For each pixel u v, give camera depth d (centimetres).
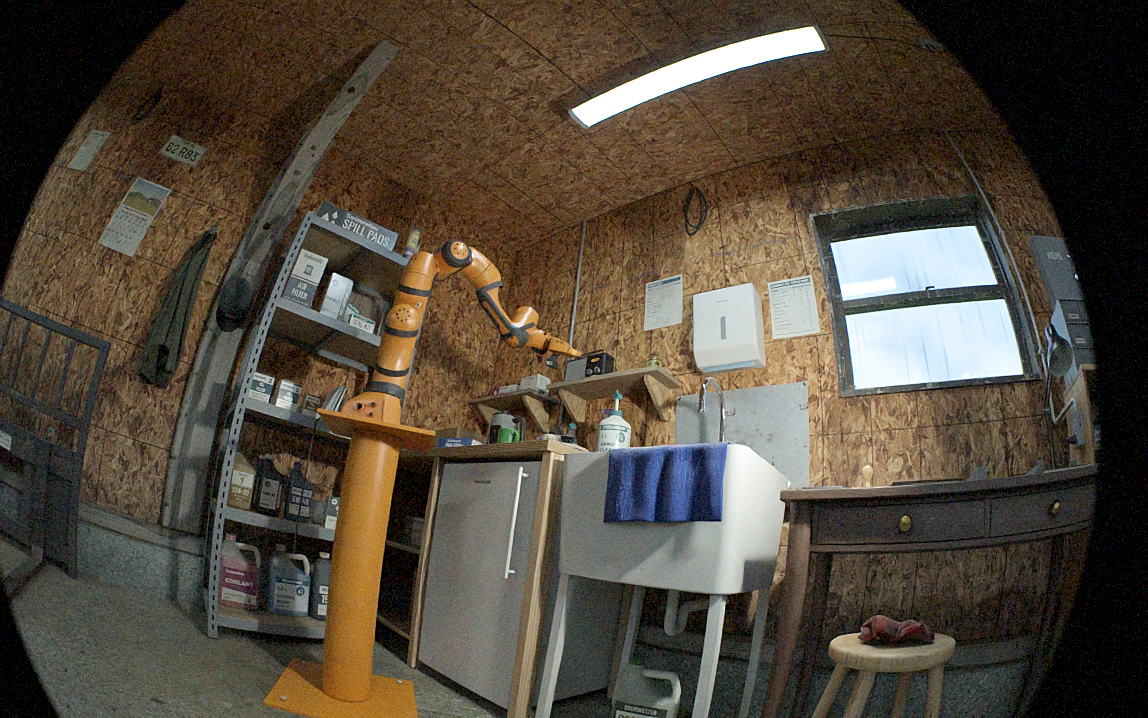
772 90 137.7
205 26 84.7
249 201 175.6
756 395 167.9
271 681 104.7
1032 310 76.4
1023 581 67.9
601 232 257.4
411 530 213.1
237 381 166.8
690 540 100.1
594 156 212.2
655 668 154.8
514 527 136.9
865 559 121.3
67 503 93.3
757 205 183.7
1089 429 36.5
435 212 264.7
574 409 224.7
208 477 164.4
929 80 78.1
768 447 159.5
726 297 173.3
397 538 236.7
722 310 173.5
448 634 151.2
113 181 108.3
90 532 106.5
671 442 191.9
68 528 92.1
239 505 141.1
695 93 154.8
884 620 56.3
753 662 115.7
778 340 165.8
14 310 60.1
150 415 143.1
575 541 123.8
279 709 88.9
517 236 296.4
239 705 80.9
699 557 97.5
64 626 55.1
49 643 40.5
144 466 139.6
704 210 206.4
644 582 106.1
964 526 58.5
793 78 125.5
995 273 98.8
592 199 248.6
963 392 103.6
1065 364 46.4
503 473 151.8
